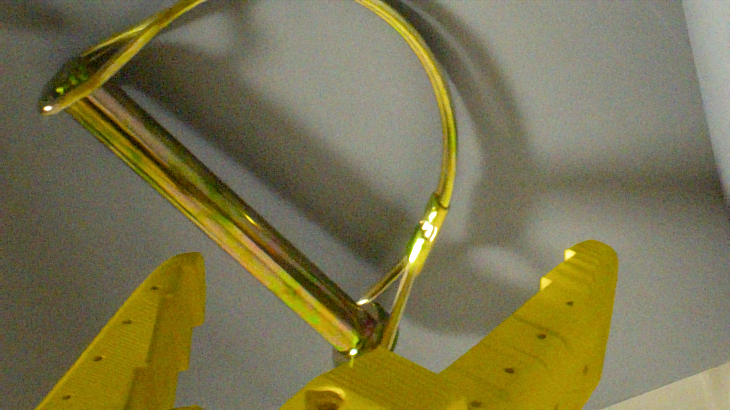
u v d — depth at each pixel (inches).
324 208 12.92
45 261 12.59
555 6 12.45
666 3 12.66
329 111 12.48
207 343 13.33
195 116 12.24
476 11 12.32
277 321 13.37
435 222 12.71
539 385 9.72
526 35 12.52
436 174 12.99
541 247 13.59
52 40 11.67
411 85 12.52
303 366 13.67
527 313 10.28
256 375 13.61
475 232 13.36
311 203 12.87
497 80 12.67
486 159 13.02
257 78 12.20
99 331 13.03
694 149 13.43
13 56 11.67
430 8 12.22
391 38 12.28
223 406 13.70
